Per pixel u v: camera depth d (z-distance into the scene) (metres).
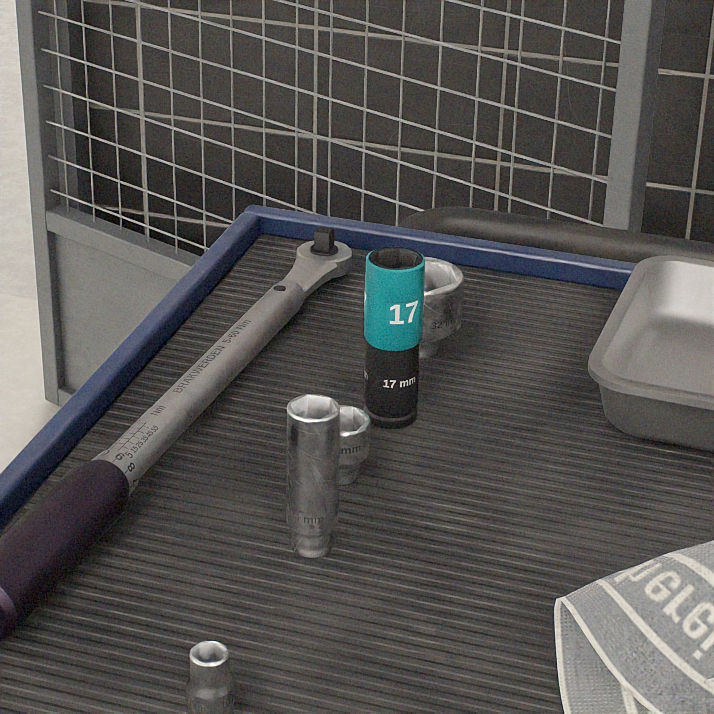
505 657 0.696
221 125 2.373
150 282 2.337
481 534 0.770
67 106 2.383
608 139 2.211
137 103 2.398
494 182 2.286
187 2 2.305
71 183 2.438
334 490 0.739
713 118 2.156
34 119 2.336
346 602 0.726
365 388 0.845
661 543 0.767
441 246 1.006
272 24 2.282
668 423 0.826
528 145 2.248
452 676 0.686
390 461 0.821
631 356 0.894
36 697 0.670
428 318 0.884
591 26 2.150
